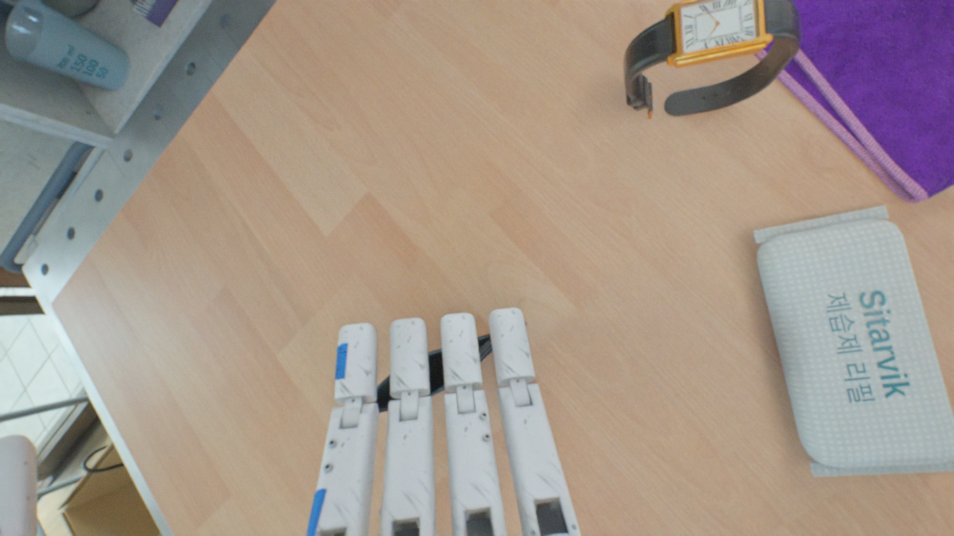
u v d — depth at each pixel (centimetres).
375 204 27.5
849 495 19.1
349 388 13.9
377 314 27.0
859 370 17.2
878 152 19.0
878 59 18.9
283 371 29.2
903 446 16.7
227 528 30.1
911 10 18.5
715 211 21.3
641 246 22.3
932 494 18.2
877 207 18.2
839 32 19.4
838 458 17.4
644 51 16.8
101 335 35.1
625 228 22.6
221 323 31.1
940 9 18.2
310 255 28.9
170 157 33.5
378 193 27.4
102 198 35.9
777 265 18.5
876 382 17.0
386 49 27.7
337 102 28.7
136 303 34.0
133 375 33.7
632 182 22.6
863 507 18.9
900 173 18.6
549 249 23.8
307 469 28.2
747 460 20.4
